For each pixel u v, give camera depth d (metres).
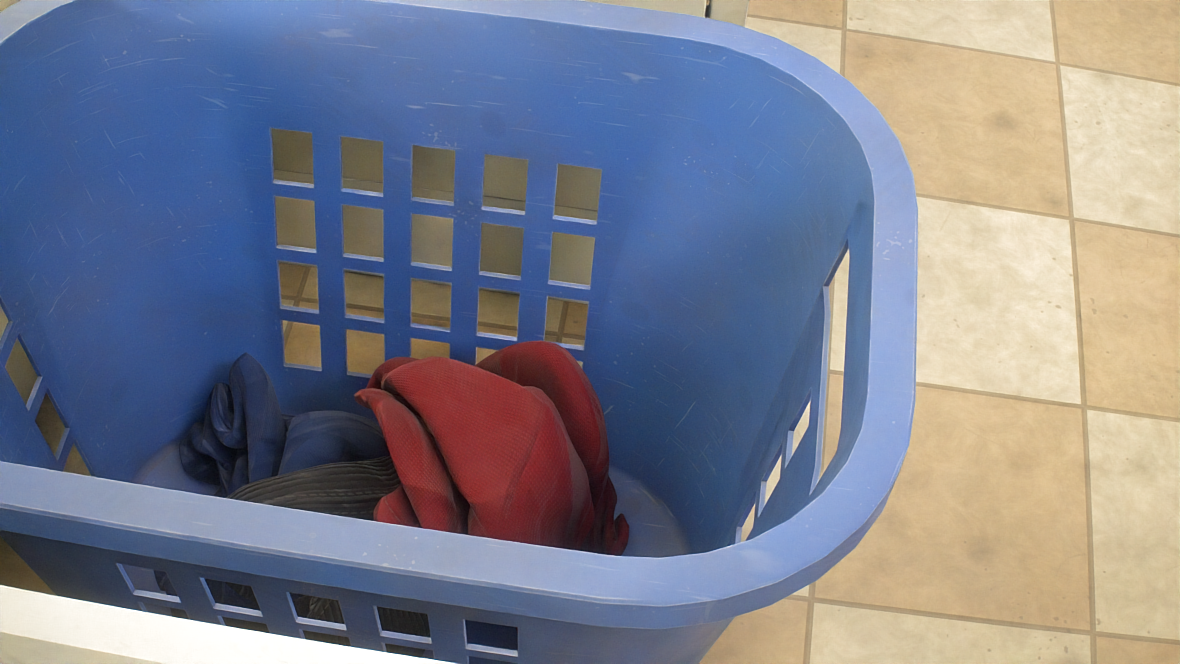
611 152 0.770
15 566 0.846
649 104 0.750
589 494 0.829
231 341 0.875
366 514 0.780
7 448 0.741
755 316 0.784
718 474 0.838
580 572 0.556
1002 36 1.156
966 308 0.996
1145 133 1.105
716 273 0.795
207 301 0.855
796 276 0.749
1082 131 1.101
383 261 0.832
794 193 0.738
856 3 1.166
